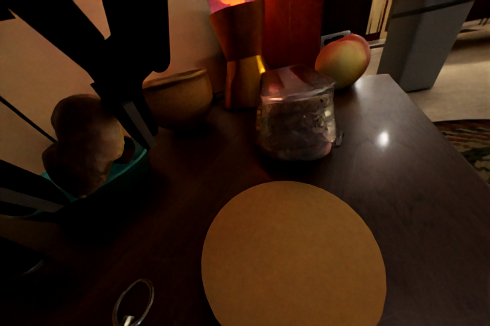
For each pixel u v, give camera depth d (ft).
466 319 0.190
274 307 0.222
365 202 0.336
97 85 0.246
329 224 0.300
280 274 0.252
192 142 0.753
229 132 0.762
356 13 2.014
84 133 0.242
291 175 0.445
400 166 0.395
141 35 0.204
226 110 1.056
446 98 4.313
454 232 0.263
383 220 0.300
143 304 0.267
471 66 5.802
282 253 0.276
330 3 2.047
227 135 0.739
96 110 0.254
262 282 0.248
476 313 0.192
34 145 0.819
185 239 0.350
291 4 1.088
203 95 0.749
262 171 0.483
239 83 0.931
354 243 0.267
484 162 2.476
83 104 0.256
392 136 0.495
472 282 0.213
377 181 0.372
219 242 0.315
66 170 0.251
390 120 0.570
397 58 4.779
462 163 0.366
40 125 0.829
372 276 0.228
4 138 0.741
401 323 0.197
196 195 0.455
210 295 0.248
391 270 0.240
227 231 0.330
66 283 0.323
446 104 4.071
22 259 0.336
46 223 0.487
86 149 0.245
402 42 4.548
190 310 0.249
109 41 0.222
